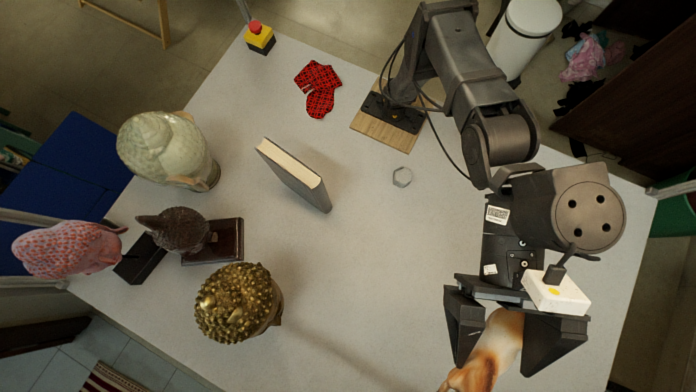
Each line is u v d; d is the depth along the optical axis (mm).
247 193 820
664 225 1356
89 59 1908
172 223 566
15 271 1181
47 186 1159
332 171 830
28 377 1437
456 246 769
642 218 776
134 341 1466
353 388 691
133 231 800
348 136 856
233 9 1983
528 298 280
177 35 1940
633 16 1688
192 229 598
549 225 223
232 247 749
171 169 623
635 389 1363
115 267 735
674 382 1291
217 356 716
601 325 713
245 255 776
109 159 1318
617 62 1764
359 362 705
